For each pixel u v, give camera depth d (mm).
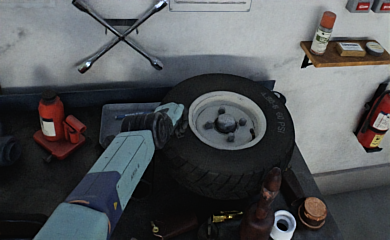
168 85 1350
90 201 483
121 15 1131
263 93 1142
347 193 2164
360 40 1464
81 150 1101
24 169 1022
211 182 897
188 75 1346
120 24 1147
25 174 1010
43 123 1046
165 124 747
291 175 1116
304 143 1800
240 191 915
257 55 1376
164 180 1063
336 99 1659
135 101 1286
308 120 1698
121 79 1277
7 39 1081
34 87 1204
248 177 899
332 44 1405
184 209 1000
